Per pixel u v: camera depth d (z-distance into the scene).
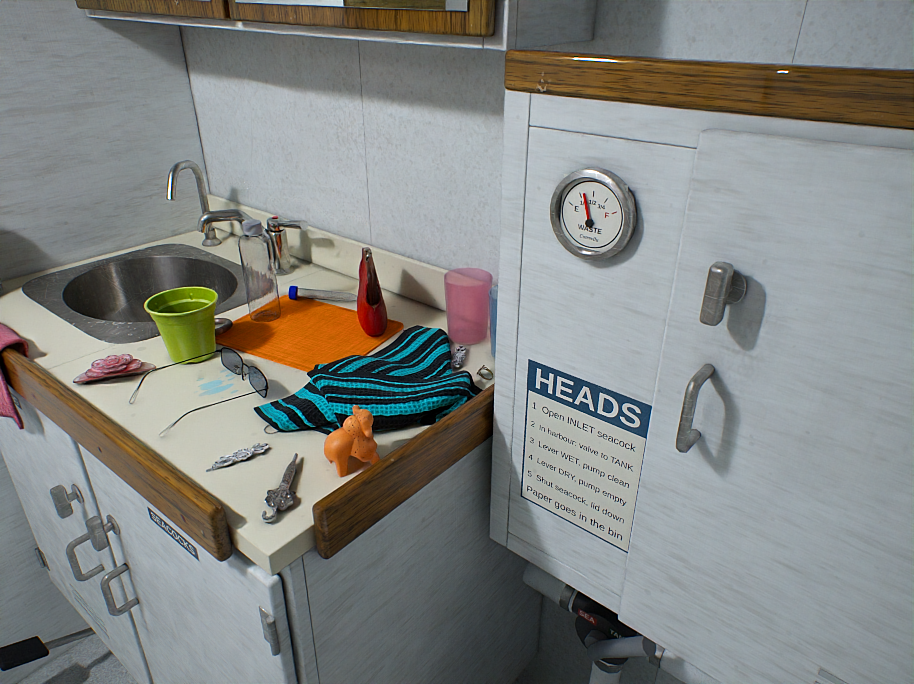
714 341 0.577
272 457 0.752
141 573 0.945
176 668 1.010
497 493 0.870
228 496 0.696
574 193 0.626
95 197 1.272
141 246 1.357
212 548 0.661
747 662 0.683
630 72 0.554
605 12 0.760
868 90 0.457
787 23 0.653
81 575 1.043
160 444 0.775
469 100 0.922
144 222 1.357
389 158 1.062
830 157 0.473
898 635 0.570
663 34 0.728
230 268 1.250
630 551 0.731
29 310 1.091
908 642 0.567
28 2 1.107
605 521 0.763
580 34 0.756
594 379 0.699
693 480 0.644
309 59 1.098
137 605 1.026
